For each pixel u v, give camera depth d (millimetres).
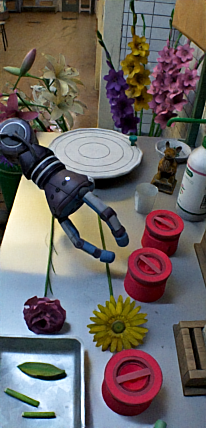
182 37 1172
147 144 913
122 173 726
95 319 434
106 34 1237
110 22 1204
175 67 1036
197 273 561
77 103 935
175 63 1026
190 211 650
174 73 1030
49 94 871
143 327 442
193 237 631
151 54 1282
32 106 1031
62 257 577
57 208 497
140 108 944
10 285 523
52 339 423
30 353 432
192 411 380
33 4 8789
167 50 1021
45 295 498
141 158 784
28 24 7241
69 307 498
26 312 447
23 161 513
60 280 537
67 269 556
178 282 544
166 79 1035
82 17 8399
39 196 707
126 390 350
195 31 524
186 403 388
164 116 1083
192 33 541
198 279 550
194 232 642
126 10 1163
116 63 1321
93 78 3980
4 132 512
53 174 512
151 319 487
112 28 1220
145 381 360
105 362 431
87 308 498
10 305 494
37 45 5397
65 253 584
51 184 508
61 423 363
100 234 622
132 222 656
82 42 5689
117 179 771
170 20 983
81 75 4060
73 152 789
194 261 582
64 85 896
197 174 592
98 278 545
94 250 517
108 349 446
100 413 377
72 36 6123
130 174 790
